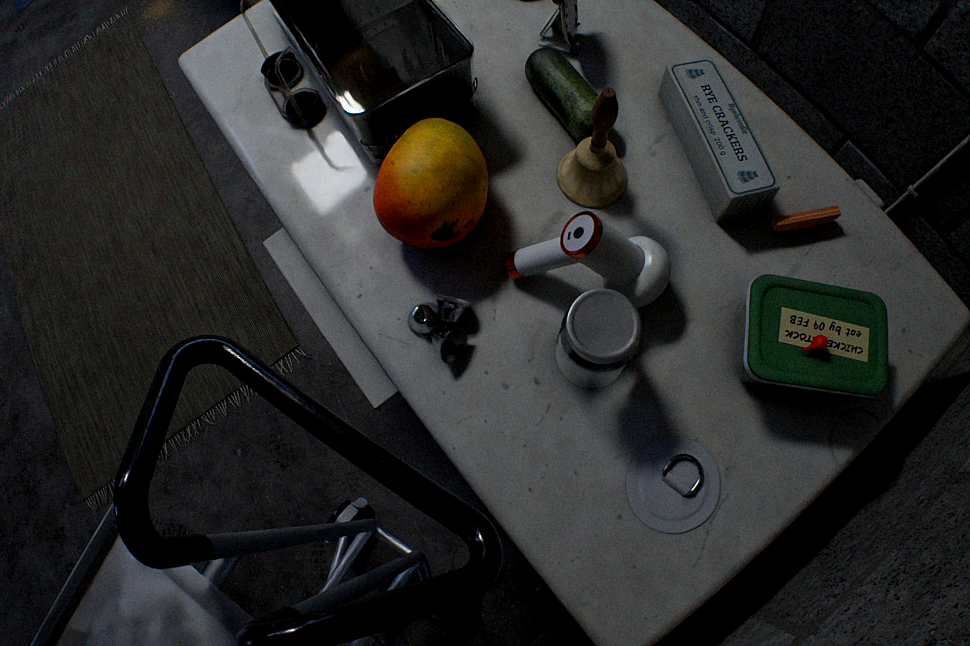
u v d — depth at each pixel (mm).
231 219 1672
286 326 1553
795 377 518
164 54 1907
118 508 407
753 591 649
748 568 729
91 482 1476
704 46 715
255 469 1459
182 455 1484
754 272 624
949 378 710
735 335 606
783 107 944
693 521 556
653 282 565
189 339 542
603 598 544
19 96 1939
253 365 543
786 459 565
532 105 705
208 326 1576
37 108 1906
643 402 595
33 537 1446
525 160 683
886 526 525
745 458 570
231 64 770
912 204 817
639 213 653
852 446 561
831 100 835
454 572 450
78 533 1441
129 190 1734
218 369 1538
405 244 665
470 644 1303
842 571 521
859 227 628
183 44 1910
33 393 1573
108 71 1911
